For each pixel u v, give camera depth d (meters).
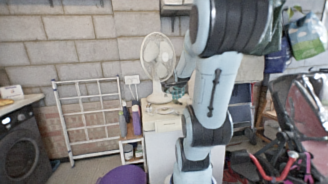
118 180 1.267
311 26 1.233
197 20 0.215
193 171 0.530
